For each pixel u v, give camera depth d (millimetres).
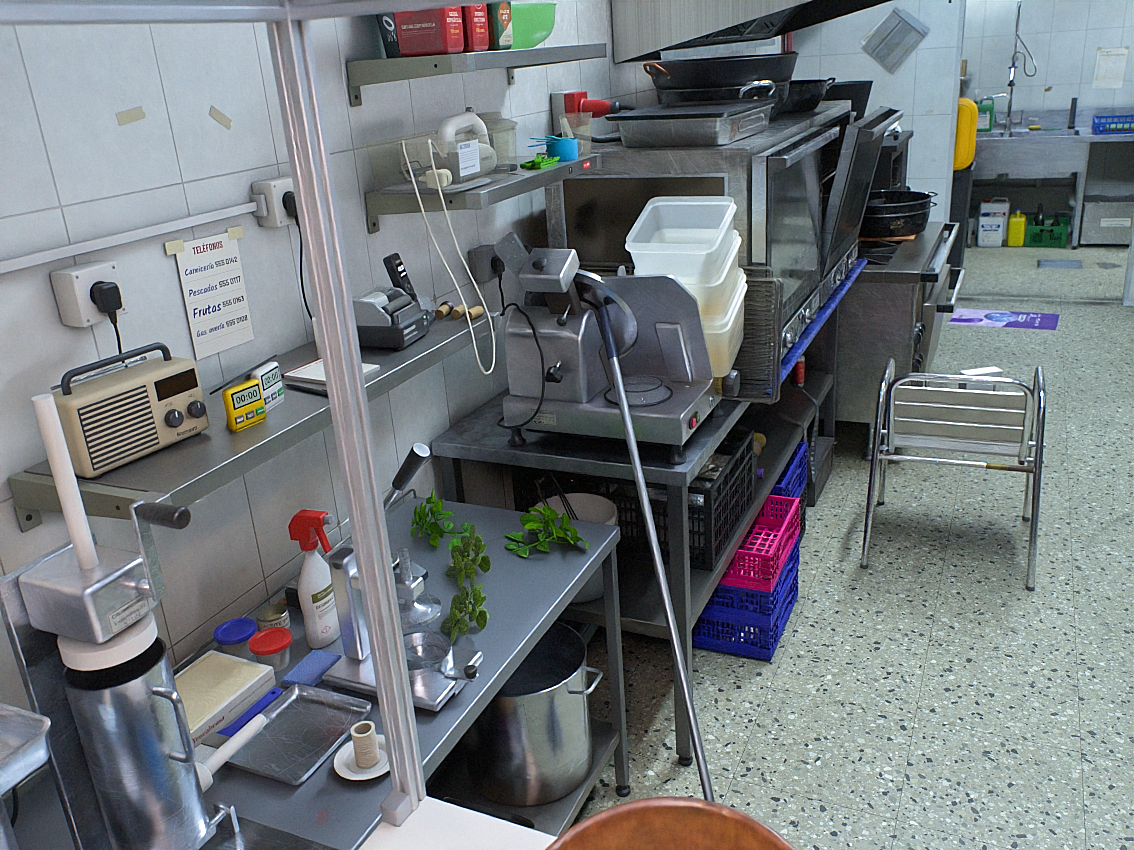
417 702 1620
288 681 1716
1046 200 8249
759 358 2592
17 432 1473
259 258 1902
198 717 1605
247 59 1827
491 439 2501
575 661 2316
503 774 2152
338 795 1462
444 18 1987
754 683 2853
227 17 840
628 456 2339
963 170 6501
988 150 7667
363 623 1719
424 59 2002
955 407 3138
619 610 2291
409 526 2280
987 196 8424
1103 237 7651
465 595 1844
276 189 1856
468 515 2313
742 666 2933
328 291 1001
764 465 3270
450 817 1227
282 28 913
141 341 1664
